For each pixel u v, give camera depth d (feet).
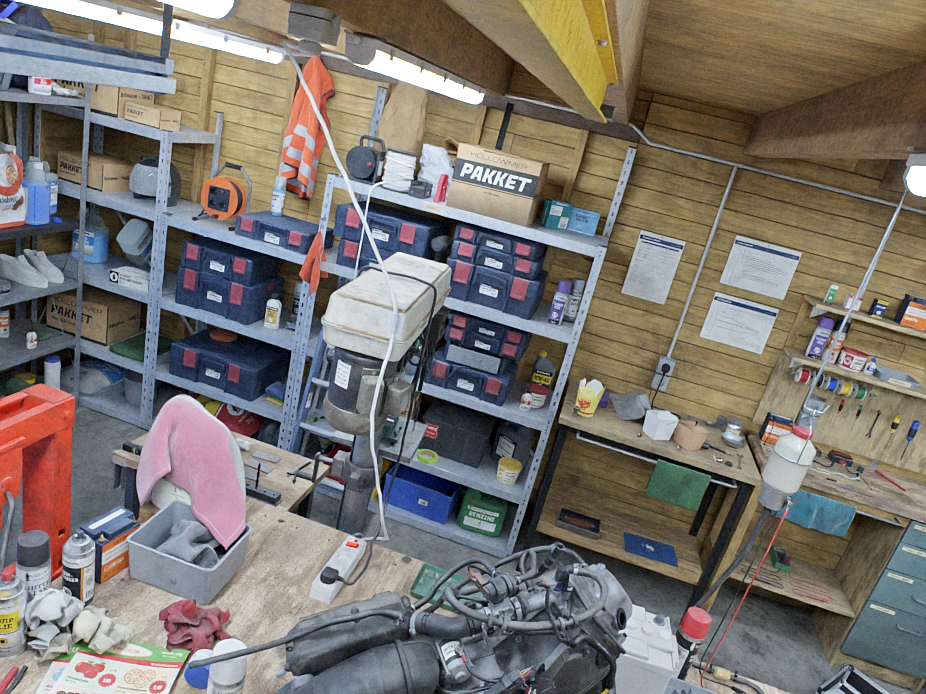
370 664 3.510
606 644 3.741
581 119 10.177
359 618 3.702
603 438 9.735
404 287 5.301
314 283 10.118
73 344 11.685
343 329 4.761
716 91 7.969
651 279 10.555
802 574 10.719
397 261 6.098
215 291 11.067
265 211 11.238
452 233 11.200
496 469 11.187
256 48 9.483
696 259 10.322
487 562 3.827
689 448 9.571
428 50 6.341
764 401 10.578
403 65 5.824
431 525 11.126
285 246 10.429
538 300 10.217
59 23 11.128
